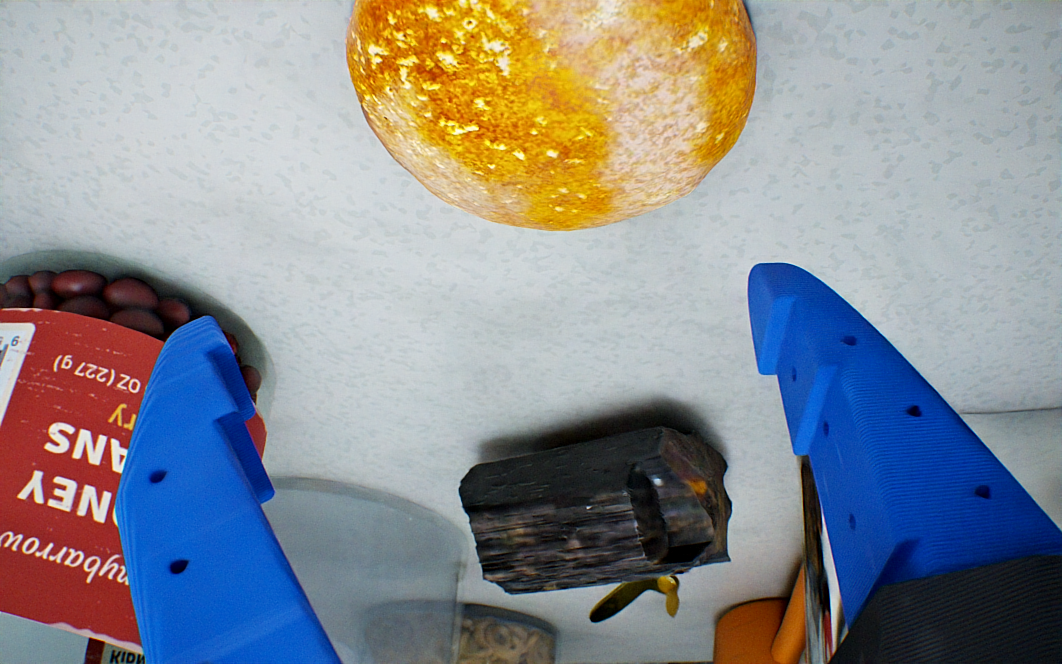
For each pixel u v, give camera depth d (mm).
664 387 217
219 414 78
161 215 171
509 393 224
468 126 121
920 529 66
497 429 242
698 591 360
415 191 162
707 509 210
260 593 65
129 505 72
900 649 60
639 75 113
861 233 162
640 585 309
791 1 120
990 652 55
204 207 169
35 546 147
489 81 114
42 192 166
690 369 209
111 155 156
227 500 71
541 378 217
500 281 184
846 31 124
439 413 236
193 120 148
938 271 170
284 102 144
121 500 72
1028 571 57
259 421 202
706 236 167
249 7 127
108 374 168
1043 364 196
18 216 173
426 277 184
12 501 149
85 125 150
